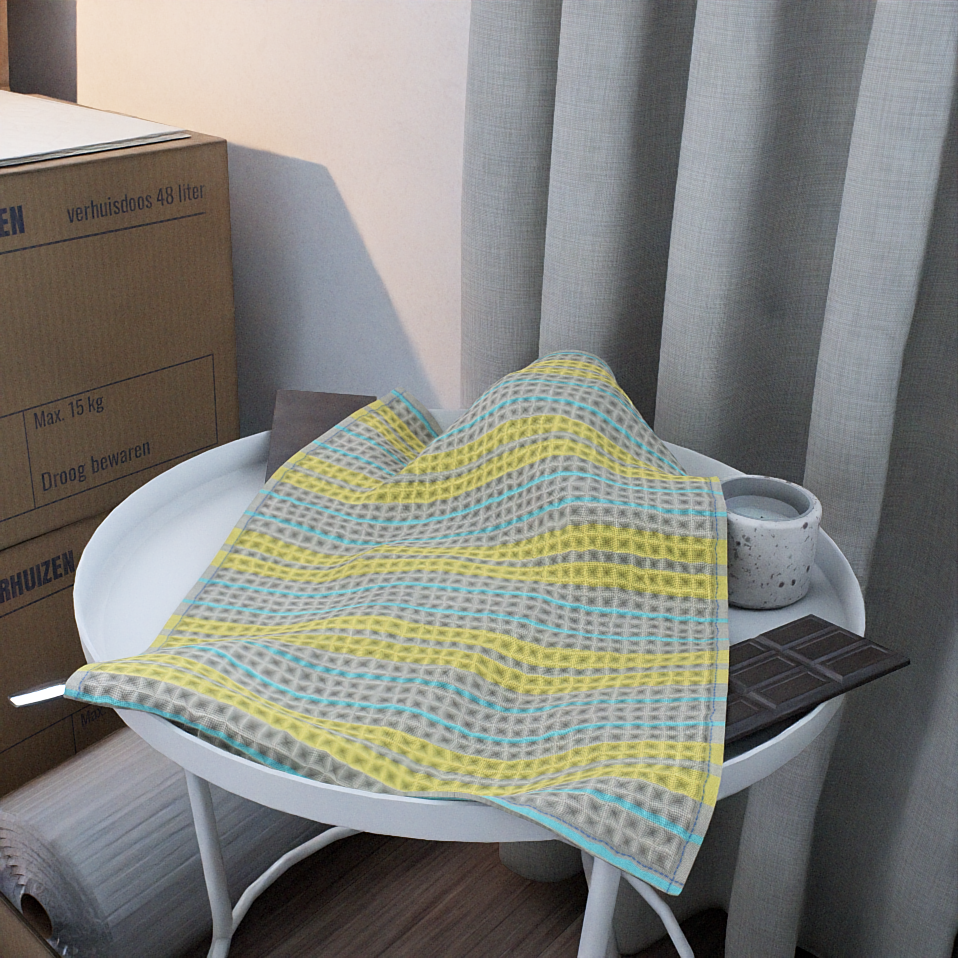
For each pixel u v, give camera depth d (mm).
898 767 1009
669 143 953
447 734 632
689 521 739
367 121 1221
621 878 1108
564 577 739
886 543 968
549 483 769
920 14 734
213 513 850
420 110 1176
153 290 1189
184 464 858
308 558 794
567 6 891
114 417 1201
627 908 1114
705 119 840
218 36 1310
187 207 1189
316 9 1216
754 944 1039
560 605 724
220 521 840
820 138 885
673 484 771
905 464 941
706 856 1159
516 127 1006
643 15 878
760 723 616
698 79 839
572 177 930
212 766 590
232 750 603
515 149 1014
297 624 716
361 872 1267
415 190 1210
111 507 1230
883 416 830
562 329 980
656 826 559
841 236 809
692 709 626
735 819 1143
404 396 957
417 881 1259
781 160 871
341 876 1261
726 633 703
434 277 1230
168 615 734
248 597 750
